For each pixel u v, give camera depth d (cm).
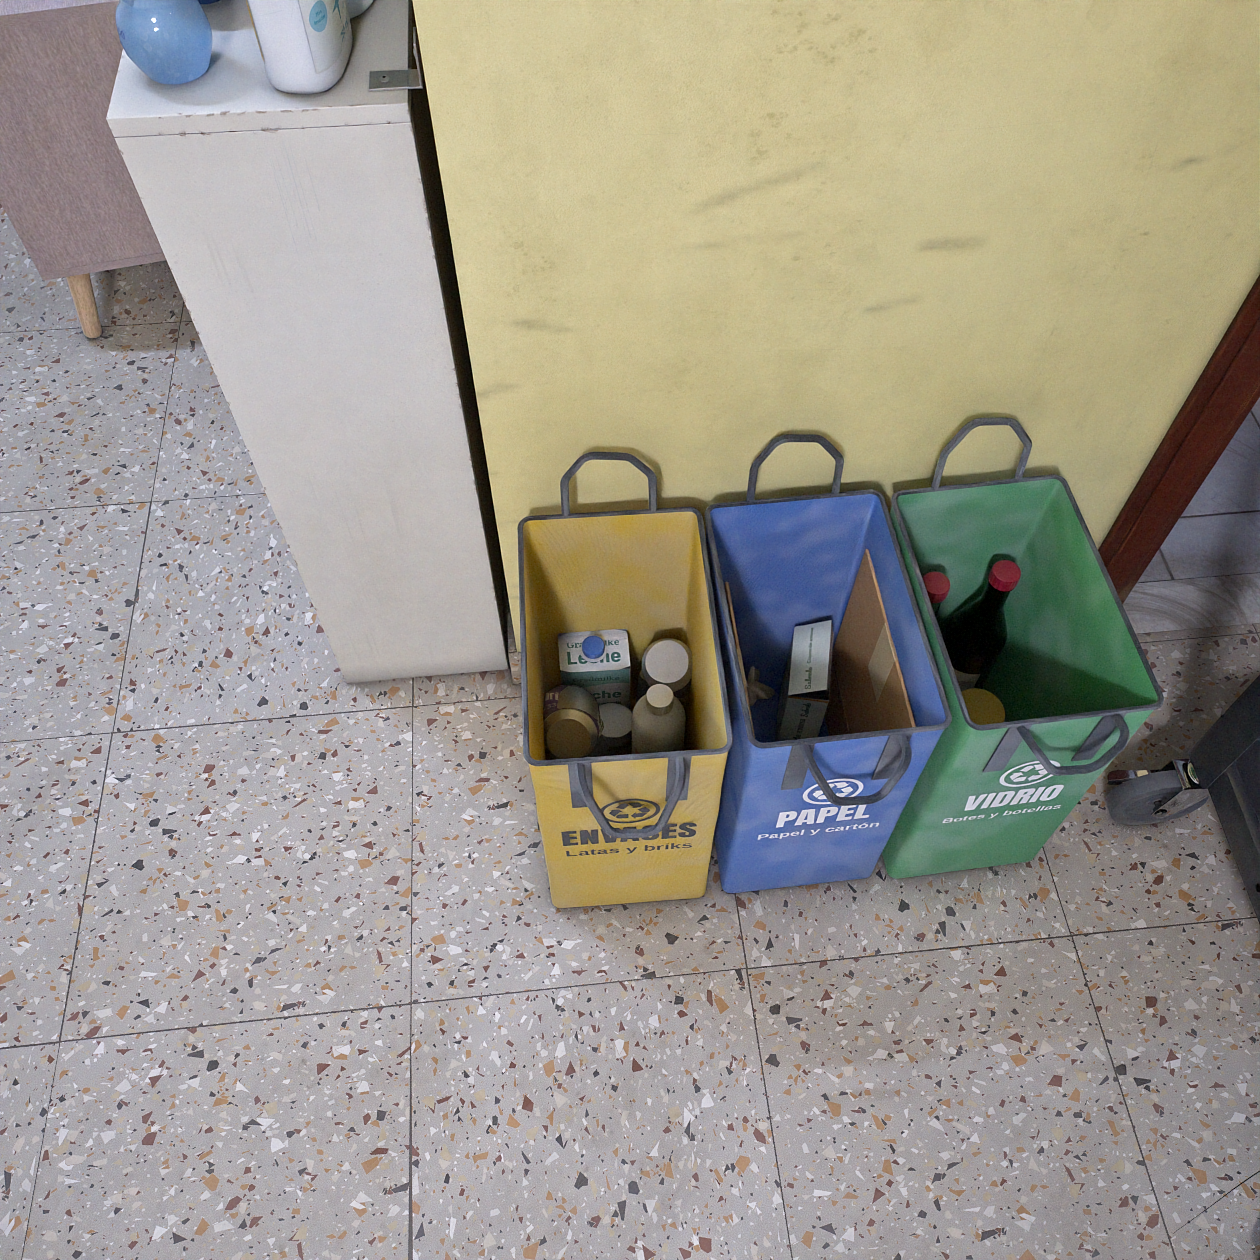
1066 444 127.0
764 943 137.2
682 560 128.7
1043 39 86.2
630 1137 125.4
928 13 83.5
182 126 86.4
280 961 135.7
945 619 146.3
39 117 158.5
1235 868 142.9
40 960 135.7
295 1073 128.8
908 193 96.6
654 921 138.6
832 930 138.2
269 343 104.9
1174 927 138.7
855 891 140.9
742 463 123.8
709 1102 127.4
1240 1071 129.7
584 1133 125.6
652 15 81.5
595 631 139.4
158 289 199.9
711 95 87.1
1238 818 126.2
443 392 112.3
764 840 126.6
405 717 153.8
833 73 86.7
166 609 163.2
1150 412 123.9
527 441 117.3
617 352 108.2
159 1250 119.3
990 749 111.9
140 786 148.0
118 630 161.2
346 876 141.5
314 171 90.7
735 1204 121.9
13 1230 120.3
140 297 198.8
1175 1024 132.5
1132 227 102.2
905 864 137.2
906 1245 119.9
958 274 104.6
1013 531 131.5
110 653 159.1
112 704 154.7
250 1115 126.4
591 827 118.8
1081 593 121.8
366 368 108.6
